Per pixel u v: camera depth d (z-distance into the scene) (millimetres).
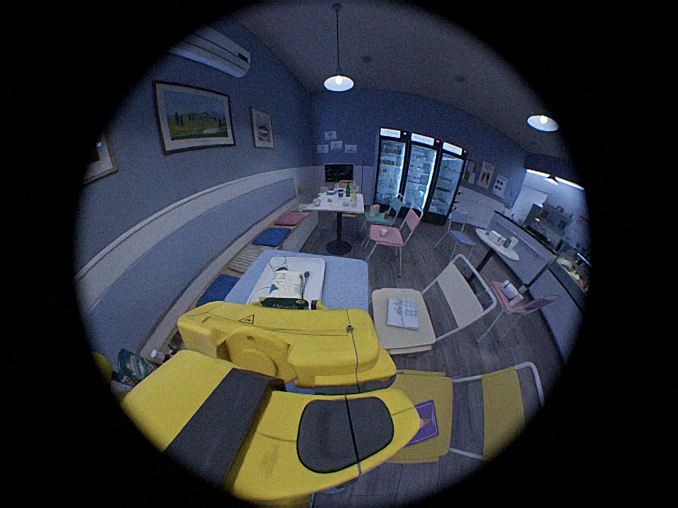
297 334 91
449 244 2009
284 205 1995
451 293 502
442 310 1023
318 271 555
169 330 415
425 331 534
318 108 2030
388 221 1639
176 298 519
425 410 233
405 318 602
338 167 2938
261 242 1237
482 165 1722
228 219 977
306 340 84
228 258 1050
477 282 1215
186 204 579
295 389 219
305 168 2604
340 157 2790
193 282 676
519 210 1718
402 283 1369
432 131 1796
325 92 1735
